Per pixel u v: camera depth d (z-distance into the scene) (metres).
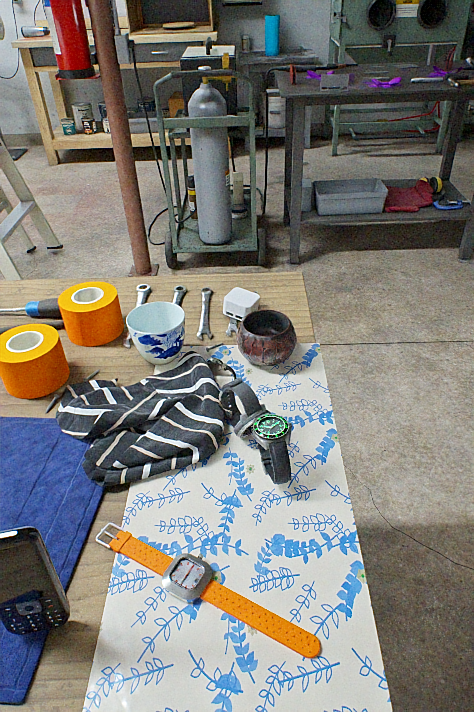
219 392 0.686
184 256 2.918
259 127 4.428
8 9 4.140
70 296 0.810
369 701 0.418
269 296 0.918
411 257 2.817
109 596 0.494
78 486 0.595
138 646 0.457
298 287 0.940
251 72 4.414
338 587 0.494
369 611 0.475
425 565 1.413
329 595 0.488
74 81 4.460
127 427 0.645
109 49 2.111
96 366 0.777
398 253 2.859
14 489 0.595
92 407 0.661
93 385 0.735
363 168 3.987
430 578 1.383
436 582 1.374
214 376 0.747
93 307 0.784
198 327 0.849
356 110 4.533
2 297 0.947
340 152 4.321
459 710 1.142
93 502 0.577
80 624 0.475
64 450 0.640
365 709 0.414
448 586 1.364
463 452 1.723
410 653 1.238
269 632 0.459
